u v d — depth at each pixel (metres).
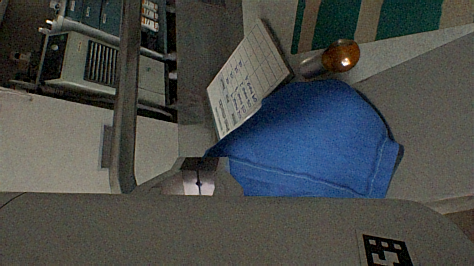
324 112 0.164
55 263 0.076
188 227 0.086
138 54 0.365
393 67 0.163
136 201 0.099
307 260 0.073
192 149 0.344
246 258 0.075
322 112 0.164
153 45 2.281
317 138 0.167
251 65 0.259
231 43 0.313
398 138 0.154
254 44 0.261
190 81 0.383
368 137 0.159
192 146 0.346
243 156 0.159
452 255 0.073
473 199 0.503
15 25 2.004
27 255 0.079
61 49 1.625
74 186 1.301
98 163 1.416
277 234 0.082
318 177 0.171
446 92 0.139
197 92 0.360
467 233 0.659
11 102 1.273
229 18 0.327
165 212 0.093
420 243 0.077
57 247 0.081
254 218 0.089
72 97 1.551
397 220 0.085
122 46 0.357
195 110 0.356
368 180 0.160
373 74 0.171
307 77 0.200
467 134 0.130
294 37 0.228
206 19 0.376
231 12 0.325
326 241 0.079
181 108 0.391
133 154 0.309
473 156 0.127
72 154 1.354
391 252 0.074
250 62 0.262
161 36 2.292
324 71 0.187
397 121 0.156
